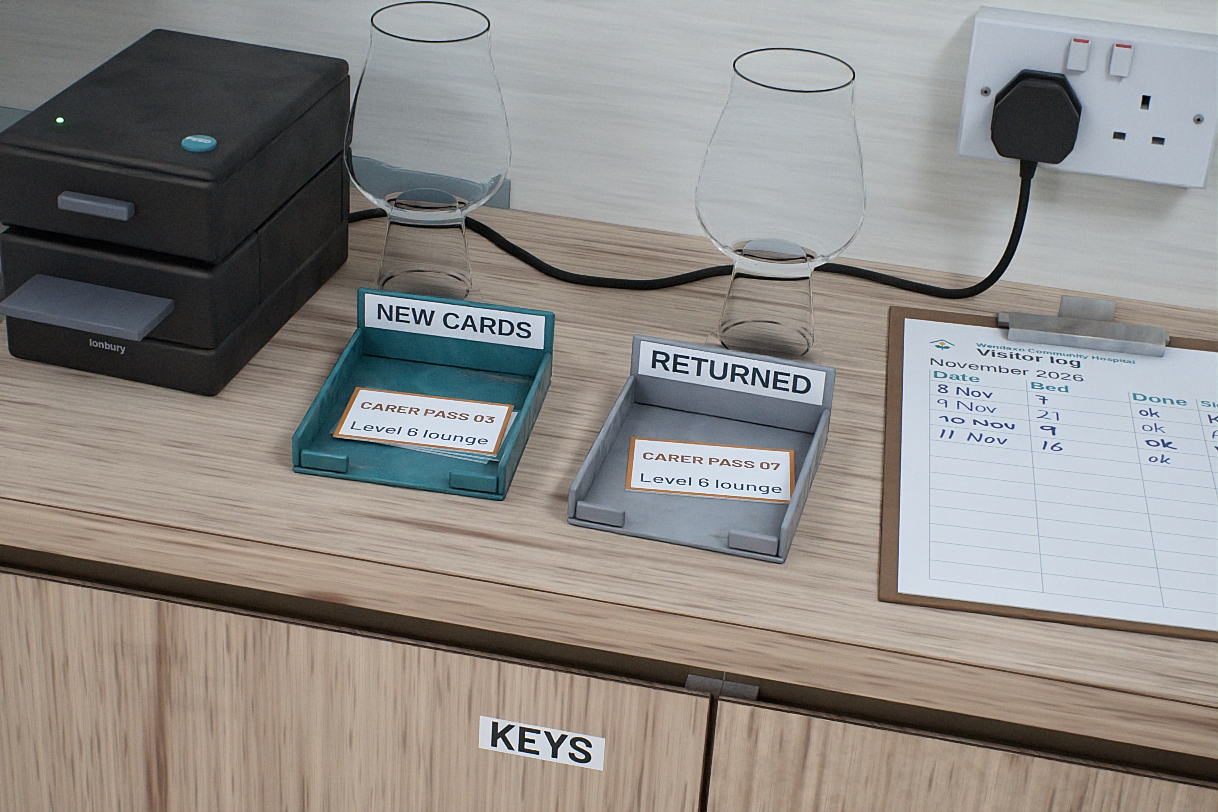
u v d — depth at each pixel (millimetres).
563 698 1090
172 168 1134
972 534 1107
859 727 1060
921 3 1310
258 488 1112
